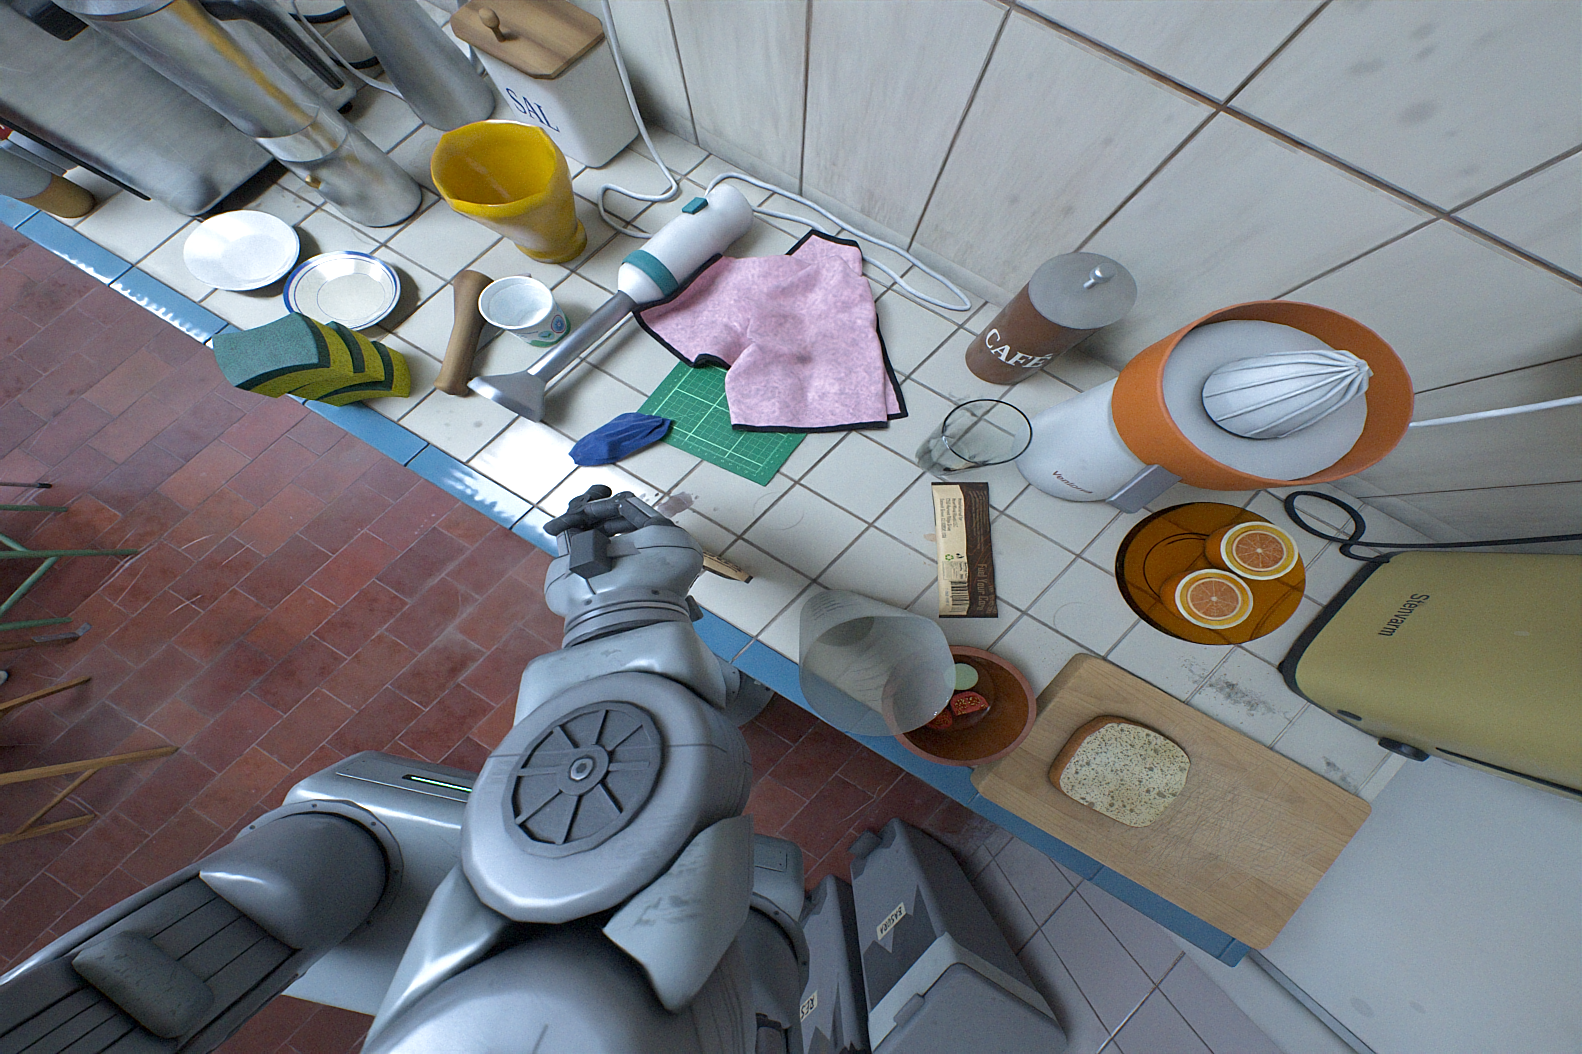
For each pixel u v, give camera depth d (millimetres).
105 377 1324
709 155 436
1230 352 251
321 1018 1136
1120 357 398
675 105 406
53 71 310
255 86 304
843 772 1202
